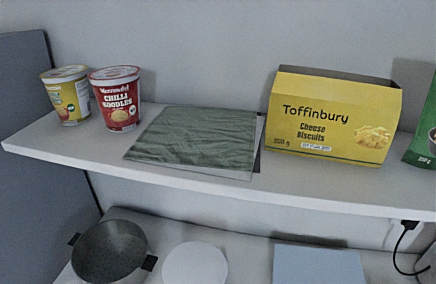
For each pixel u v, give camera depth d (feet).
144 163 1.161
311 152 1.205
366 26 1.257
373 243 2.102
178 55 1.598
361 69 1.387
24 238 1.662
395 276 1.875
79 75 1.357
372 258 2.057
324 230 2.134
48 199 1.904
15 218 1.579
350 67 1.398
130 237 2.227
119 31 1.589
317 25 1.322
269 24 1.381
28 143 1.288
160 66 1.665
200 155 1.210
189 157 1.194
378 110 1.008
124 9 1.501
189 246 1.717
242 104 1.684
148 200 2.433
